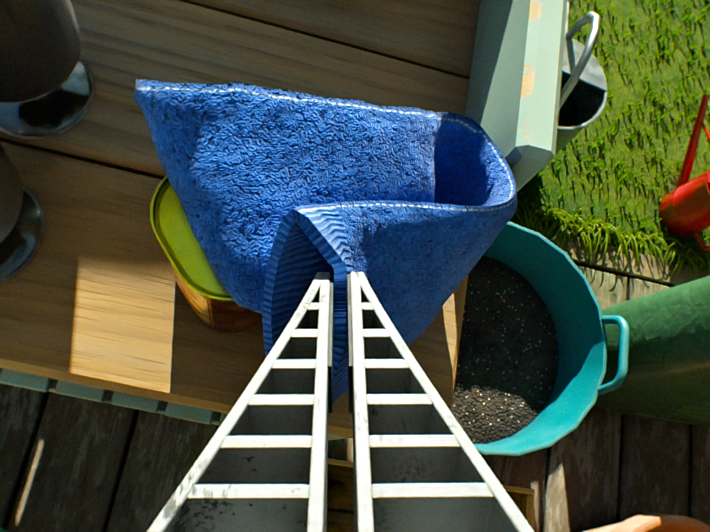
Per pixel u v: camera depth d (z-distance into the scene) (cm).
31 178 30.3
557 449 123.7
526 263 110.9
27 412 108.0
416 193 23.5
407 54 36.5
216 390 29.1
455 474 13.6
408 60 36.7
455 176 29.0
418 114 23.7
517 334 110.8
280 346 16.0
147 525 106.4
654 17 162.1
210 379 29.2
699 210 132.8
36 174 30.4
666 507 124.3
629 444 126.7
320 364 15.3
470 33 37.7
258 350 30.0
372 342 16.5
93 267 29.7
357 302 17.8
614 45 155.6
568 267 103.9
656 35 160.1
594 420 126.9
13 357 27.9
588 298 102.9
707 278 92.5
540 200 139.7
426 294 24.2
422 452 13.1
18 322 28.4
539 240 103.9
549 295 111.9
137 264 30.1
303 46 35.3
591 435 125.8
